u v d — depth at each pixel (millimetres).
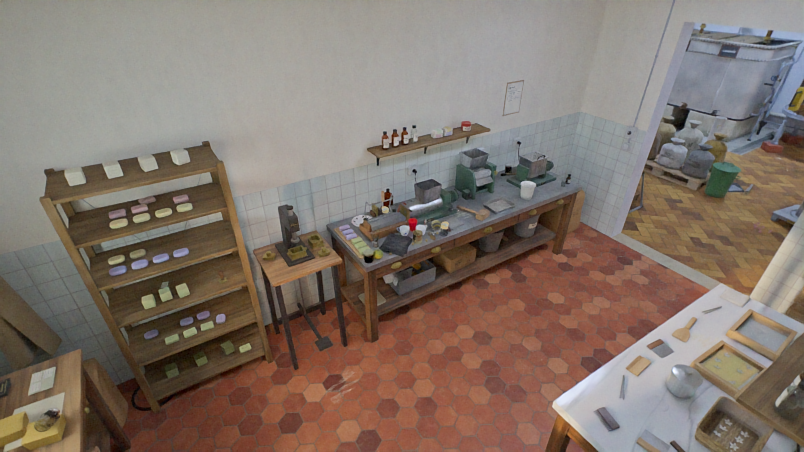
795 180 6290
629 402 2087
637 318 3837
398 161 3688
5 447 1901
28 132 2235
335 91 3064
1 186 2279
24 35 2060
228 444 2815
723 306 2676
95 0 2139
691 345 2401
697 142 6263
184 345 2888
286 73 2814
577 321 3797
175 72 2467
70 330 2827
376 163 3567
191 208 2541
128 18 2240
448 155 3986
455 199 3718
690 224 5222
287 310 3785
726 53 7217
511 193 4064
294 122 3002
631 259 4598
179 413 3005
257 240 3284
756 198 5806
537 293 4113
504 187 4172
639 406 2069
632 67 4181
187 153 2453
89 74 2260
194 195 2701
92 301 2817
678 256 4651
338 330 3682
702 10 3568
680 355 2339
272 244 3219
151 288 2841
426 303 3980
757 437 1935
